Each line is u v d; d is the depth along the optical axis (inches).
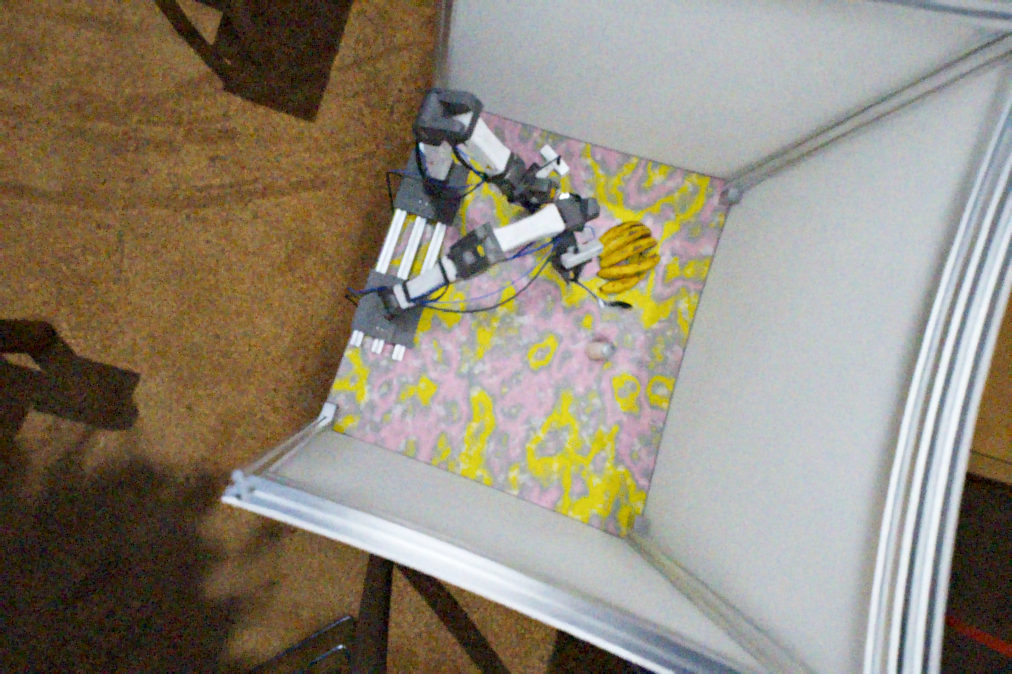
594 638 25.93
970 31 33.16
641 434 50.79
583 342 51.81
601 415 50.96
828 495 32.50
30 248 81.57
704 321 50.33
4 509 77.20
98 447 78.11
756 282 45.05
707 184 53.83
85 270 81.24
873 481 30.37
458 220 53.24
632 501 50.05
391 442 50.46
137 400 78.97
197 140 83.90
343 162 83.75
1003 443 41.77
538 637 75.57
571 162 54.06
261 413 78.82
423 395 51.03
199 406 78.90
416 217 53.25
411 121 84.67
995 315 27.96
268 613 75.64
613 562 40.38
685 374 50.34
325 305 80.89
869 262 35.42
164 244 81.84
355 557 76.50
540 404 51.03
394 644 75.28
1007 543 77.82
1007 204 28.93
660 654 25.95
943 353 27.82
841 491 31.84
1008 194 28.62
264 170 83.45
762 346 41.57
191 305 80.73
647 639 25.96
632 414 51.01
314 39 86.11
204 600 75.81
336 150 83.98
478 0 40.11
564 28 40.01
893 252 34.15
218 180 83.17
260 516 77.08
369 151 84.01
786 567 33.80
